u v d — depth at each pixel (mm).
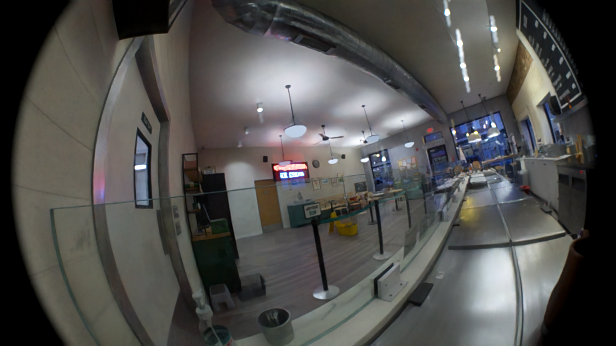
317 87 3213
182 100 1749
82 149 149
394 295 355
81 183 147
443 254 516
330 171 8227
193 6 882
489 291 174
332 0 1216
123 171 466
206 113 3238
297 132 2797
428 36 1600
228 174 5680
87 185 172
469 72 2251
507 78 1796
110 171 353
